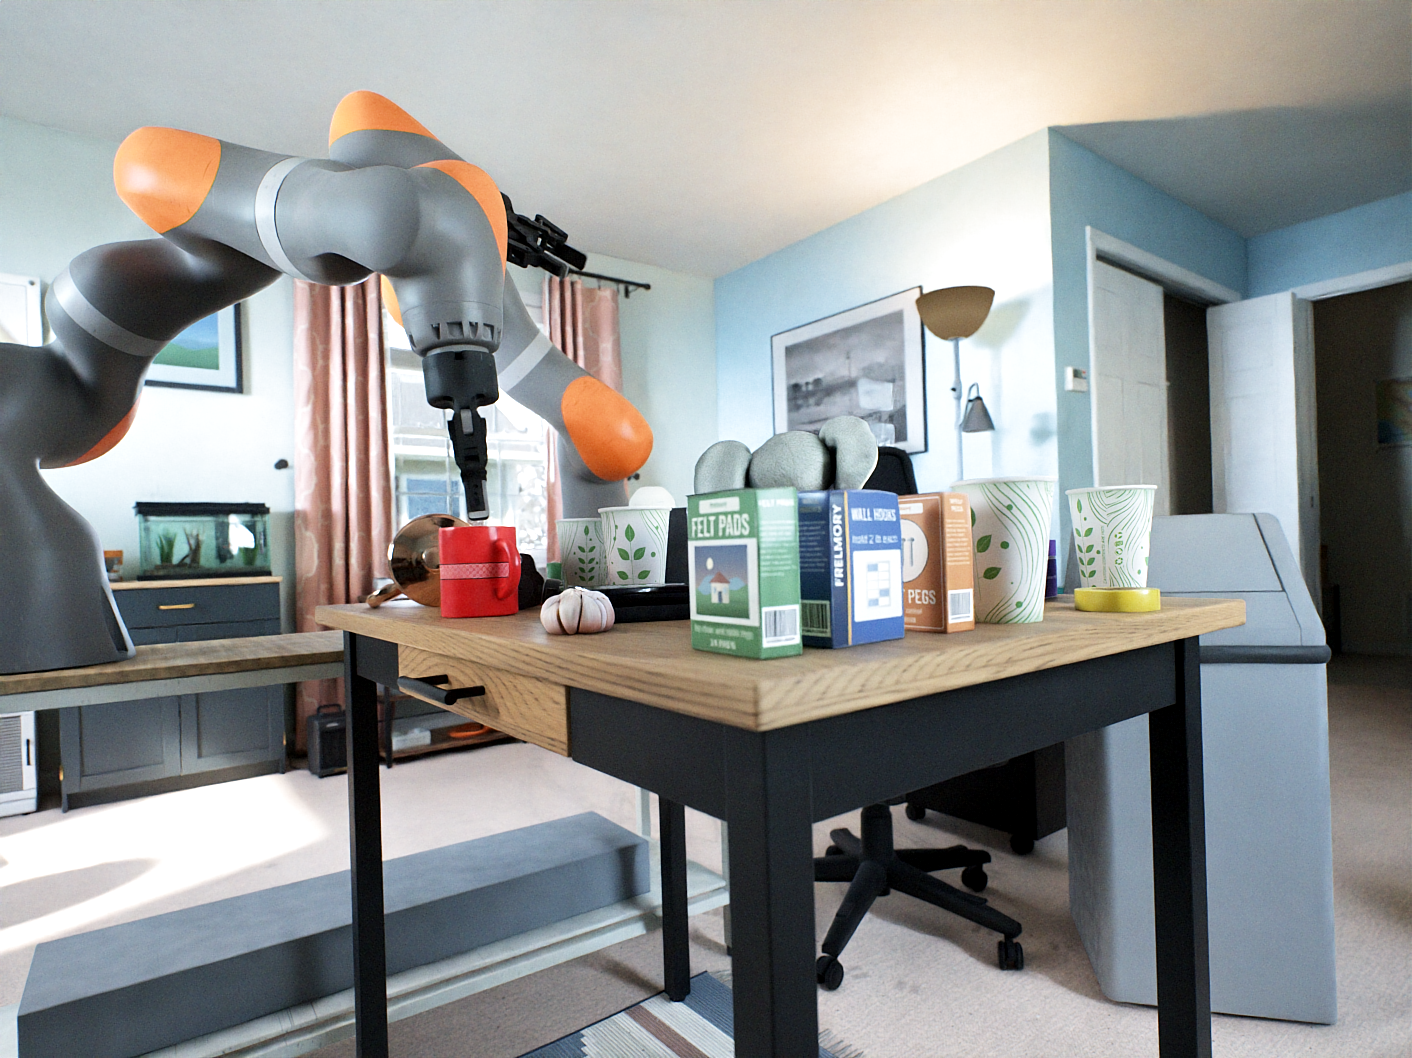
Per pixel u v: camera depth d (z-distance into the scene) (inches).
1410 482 196.49
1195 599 30.35
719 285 189.65
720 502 18.75
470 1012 56.25
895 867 66.75
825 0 94.27
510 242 40.15
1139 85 114.18
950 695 21.07
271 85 107.63
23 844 93.57
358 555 134.83
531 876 55.70
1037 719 23.64
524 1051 51.65
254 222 34.89
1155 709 28.40
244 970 45.61
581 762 23.55
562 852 59.38
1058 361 125.37
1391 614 200.00
